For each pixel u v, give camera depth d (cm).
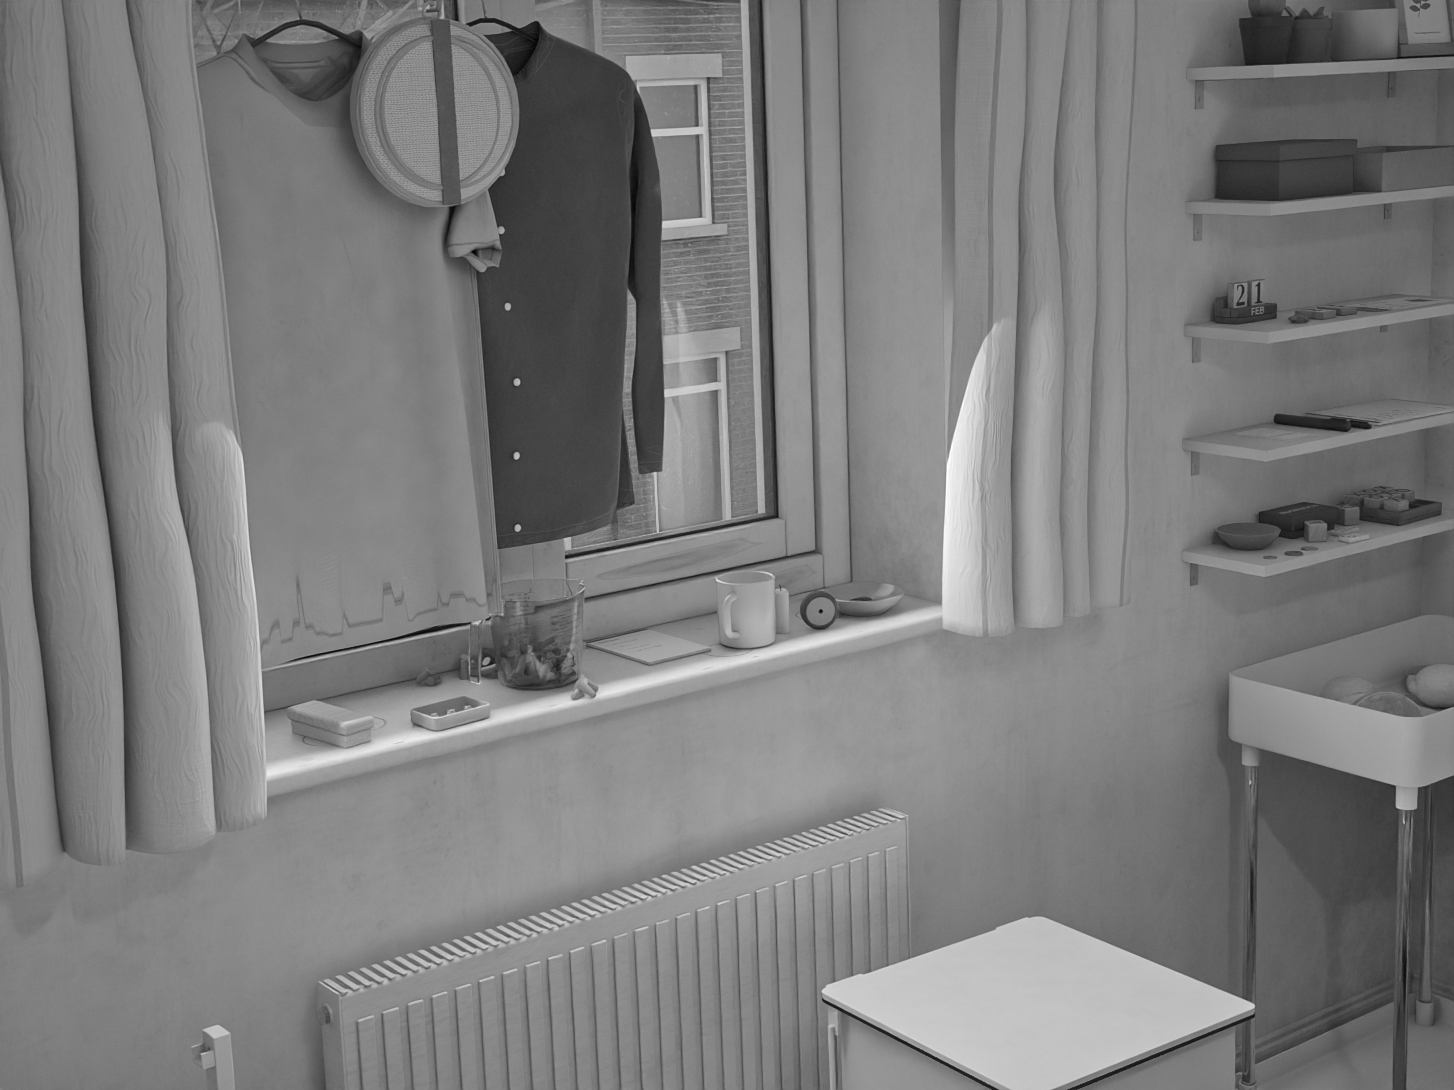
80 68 210.0
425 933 267.5
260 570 248.6
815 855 296.2
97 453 220.1
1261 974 374.2
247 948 252.6
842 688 304.4
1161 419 337.6
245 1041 254.3
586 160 273.9
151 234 216.0
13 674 215.9
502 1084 269.3
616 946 276.6
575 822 279.1
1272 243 347.7
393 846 262.8
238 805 232.9
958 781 321.5
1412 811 327.0
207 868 248.0
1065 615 311.1
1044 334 296.3
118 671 222.0
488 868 271.8
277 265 245.3
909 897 308.4
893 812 307.3
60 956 238.7
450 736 261.4
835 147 316.6
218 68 237.9
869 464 323.7
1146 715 345.7
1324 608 370.2
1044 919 301.6
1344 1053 381.1
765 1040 294.9
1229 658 356.4
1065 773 335.8
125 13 212.2
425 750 259.5
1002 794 327.8
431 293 257.6
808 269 319.0
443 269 258.4
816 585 326.7
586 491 282.0
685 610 312.0
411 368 259.2
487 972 265.4
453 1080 264.7
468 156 251.4
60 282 211.7
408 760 258.3
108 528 221.5
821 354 320.7
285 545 251.2
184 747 225.9
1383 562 378.6
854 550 329.6
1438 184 345.1
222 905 249.8
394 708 272.6
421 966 260.6
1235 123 338.0
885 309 315.4
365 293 251.9
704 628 306.5
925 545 316.6
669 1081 285.4
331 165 247.0
